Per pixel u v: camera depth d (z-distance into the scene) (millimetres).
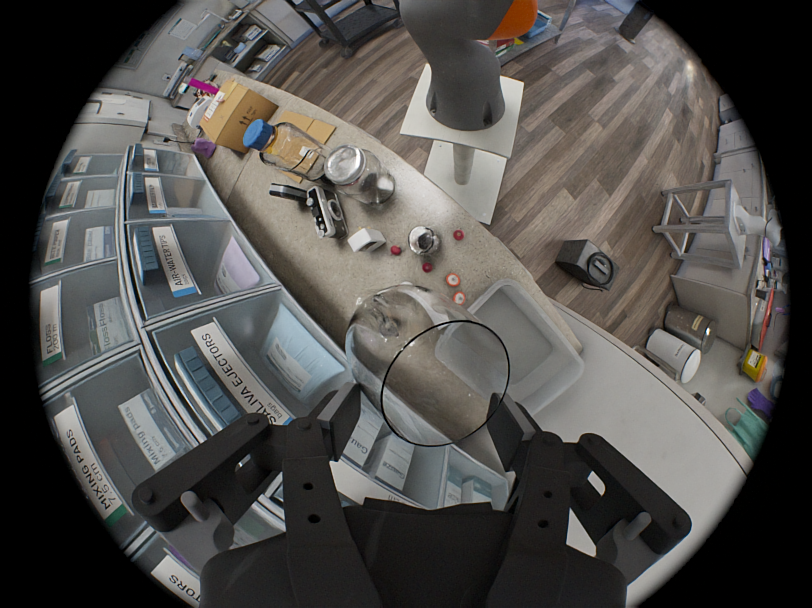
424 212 459
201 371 124
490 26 124
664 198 784
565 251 1087
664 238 877
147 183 151
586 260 896
